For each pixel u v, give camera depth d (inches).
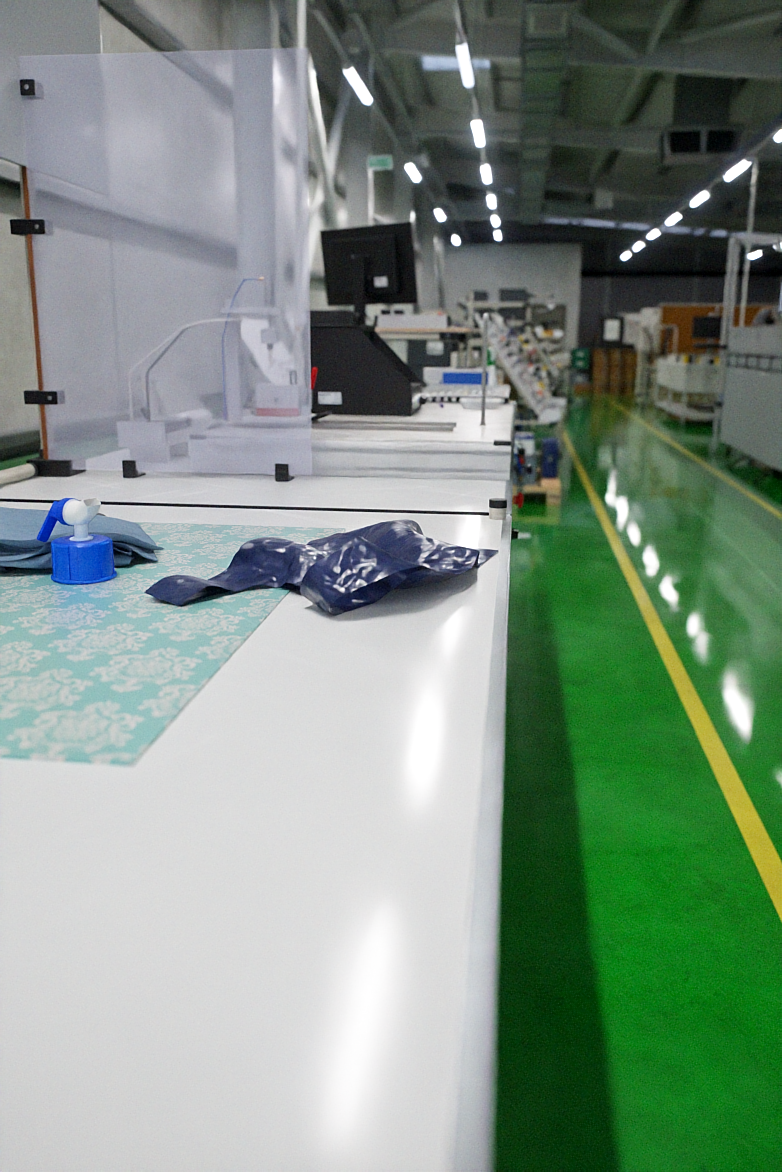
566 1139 62.88
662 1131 63.57
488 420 100.61
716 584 206.13
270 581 45.38
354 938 19.08
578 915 87.33
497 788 25.42
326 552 52.22
